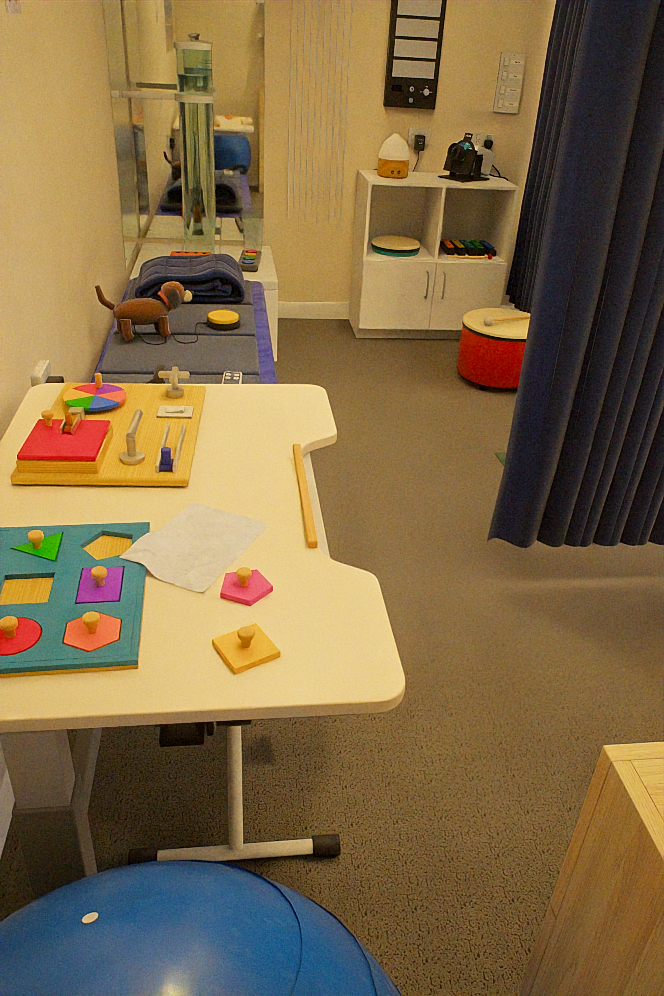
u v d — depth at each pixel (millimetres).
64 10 2313
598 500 2173
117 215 3338
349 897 1468
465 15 3758
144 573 1113
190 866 895
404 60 3780
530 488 2141
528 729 1855
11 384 1690
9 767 979
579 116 1688
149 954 721
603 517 2225
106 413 1549
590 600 2305
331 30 3630
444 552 2478
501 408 3488
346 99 3790
